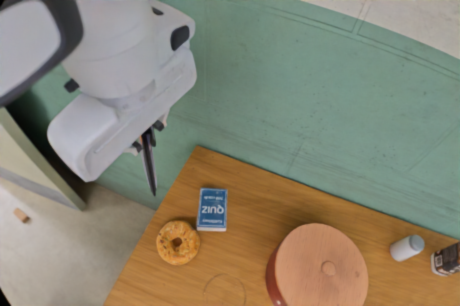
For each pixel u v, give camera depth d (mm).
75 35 130
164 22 217
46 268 1017
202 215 508
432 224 569
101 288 1014
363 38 322
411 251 469
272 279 412
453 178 439
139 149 336
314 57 369
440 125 371
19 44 103
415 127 393
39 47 113
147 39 187
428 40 290
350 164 516
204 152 630
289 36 358
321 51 358
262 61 406
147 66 203
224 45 408
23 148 764
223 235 508
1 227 1077
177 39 236
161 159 805
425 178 468
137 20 169
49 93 747
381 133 429
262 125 520
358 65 353
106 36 158
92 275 1040
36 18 103
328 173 564
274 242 512
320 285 382
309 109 447
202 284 446
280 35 362
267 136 541
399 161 461
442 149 403
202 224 497
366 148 467
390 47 317
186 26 234
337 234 440
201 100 528
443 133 379
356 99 397
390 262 510
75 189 1279
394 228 562
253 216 541
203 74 471
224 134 589
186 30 238
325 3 307
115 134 259
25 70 114
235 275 463
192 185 569
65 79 652
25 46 106
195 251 462
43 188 1065
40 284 968
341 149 493
